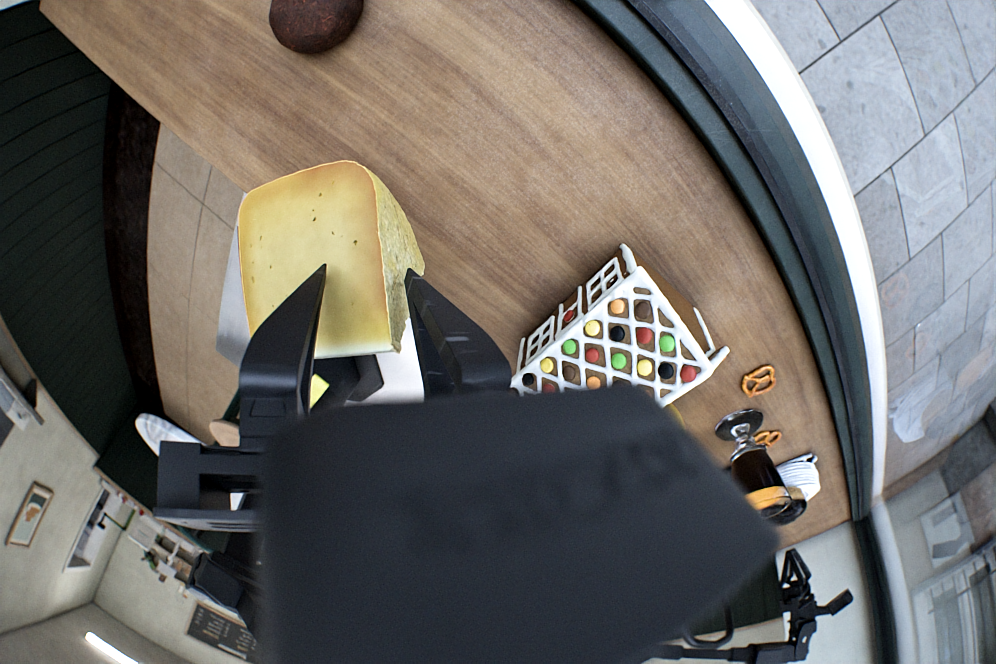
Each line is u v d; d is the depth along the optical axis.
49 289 0.751
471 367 0.126
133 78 0.220
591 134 0.258
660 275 0.329
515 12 0.202
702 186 0.267
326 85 0.250
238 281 0.511
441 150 0.284
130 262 1.227
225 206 0.981
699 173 0.261
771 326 0.344
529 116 0.256
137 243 1.138
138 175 0.904
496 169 0.290
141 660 1.419
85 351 1.218
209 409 2.051
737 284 0.320
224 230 1.047
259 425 0.093
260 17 0.201
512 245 0.335
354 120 0.271
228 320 0.581
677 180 0.269
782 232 0.252
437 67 0.237
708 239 0.297
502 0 0.196
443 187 0.306
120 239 1.135
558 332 0.336
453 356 0.129
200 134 0.279
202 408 2.078
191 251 1.129
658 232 0.303
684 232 0.298
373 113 0.266
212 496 0.084
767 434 0.460
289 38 0.192
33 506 0.764
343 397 0.548
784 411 0.430
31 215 0.495
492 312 0.390
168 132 0.793
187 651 2.342
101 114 0.616
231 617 3.159
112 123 0.704
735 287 0.323
